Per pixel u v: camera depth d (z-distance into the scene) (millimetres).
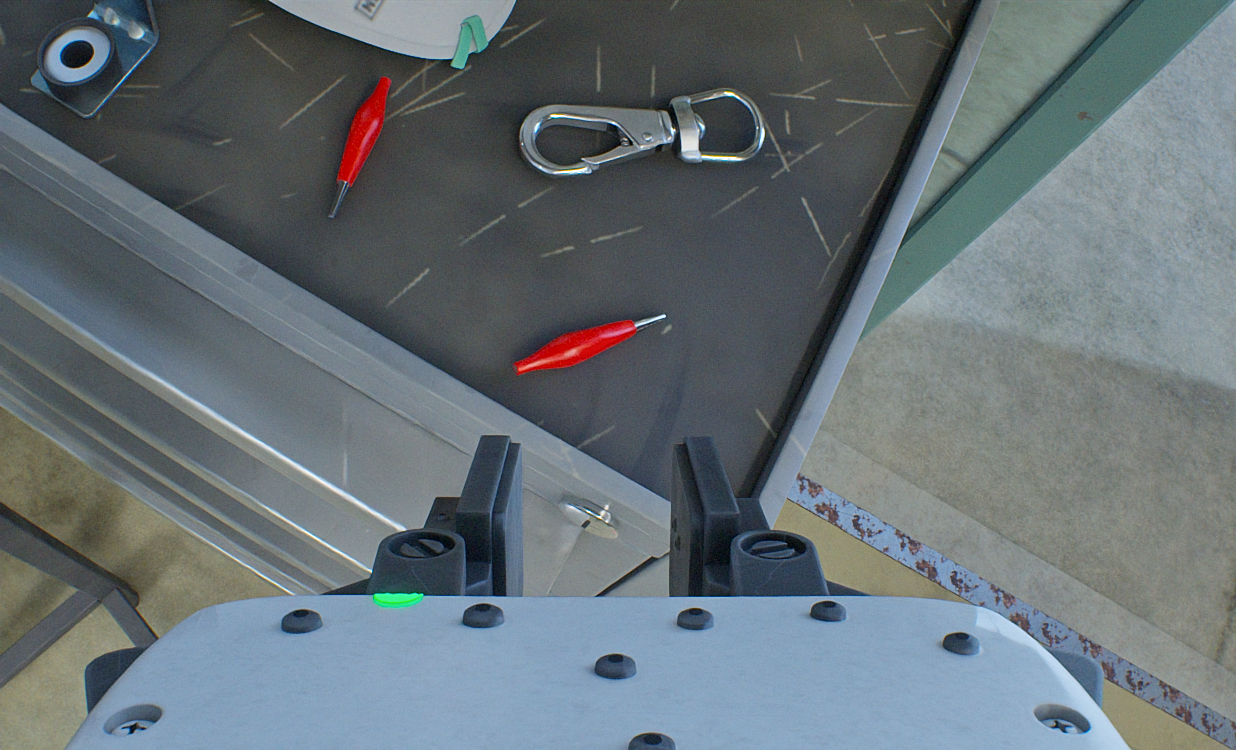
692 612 106
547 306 344
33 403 737
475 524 150
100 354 350
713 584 147
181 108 339
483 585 146
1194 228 1715
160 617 1146
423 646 99
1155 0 442
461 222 347
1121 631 1412
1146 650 1410
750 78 395
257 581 1187
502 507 155
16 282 337
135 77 339
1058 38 497
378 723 83
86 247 347
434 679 91
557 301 345
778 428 347
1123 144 1742
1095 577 1432
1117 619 1417
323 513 477
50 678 1091
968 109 570
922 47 421
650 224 363
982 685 93
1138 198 1705
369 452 346
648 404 339
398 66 363
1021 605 1388
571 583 445
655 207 365
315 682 91
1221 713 1402
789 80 399
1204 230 1720
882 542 1375
